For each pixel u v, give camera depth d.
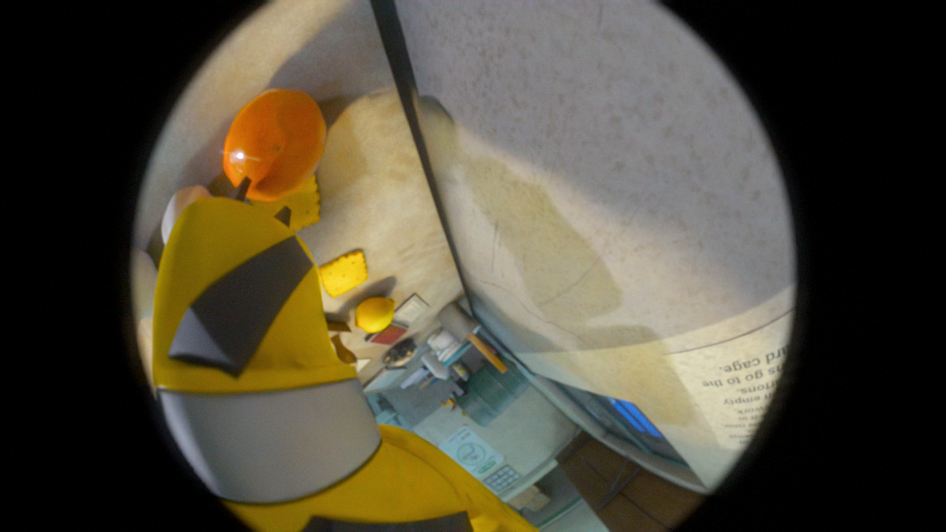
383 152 0.157
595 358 0.239
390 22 0.069
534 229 0.171
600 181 0.087
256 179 0.052
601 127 0.064
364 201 0.180
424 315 0.516
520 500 1.147
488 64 0.076
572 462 1.022
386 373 0.589
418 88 0.131
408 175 0.197
